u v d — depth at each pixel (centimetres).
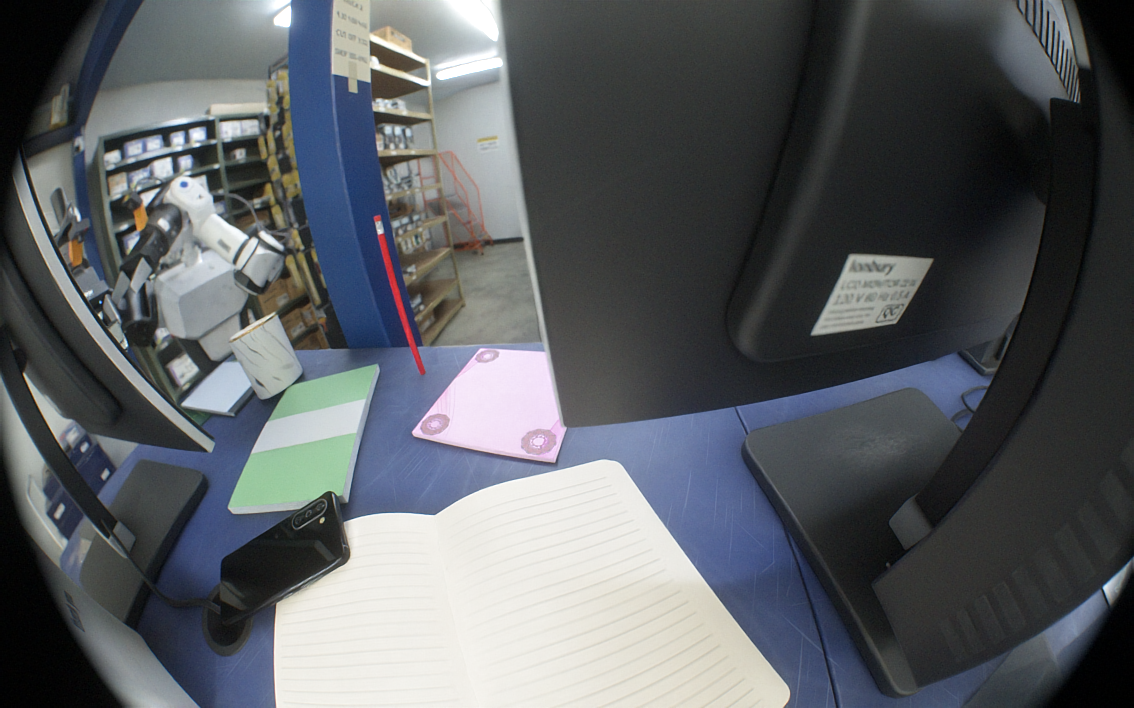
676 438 26.2
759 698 8.0
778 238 8.0
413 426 28.9
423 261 254.7
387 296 43.6
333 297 40.3
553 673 10.1
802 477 19.0
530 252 9.6
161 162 65.1
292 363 34.4
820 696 7.1
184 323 39.6
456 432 27.5
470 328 274.0
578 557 16.4
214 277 46.6
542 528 18.1
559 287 10.4
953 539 5.1
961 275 8.8
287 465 21.8
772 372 15.1
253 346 28.7
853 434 21.3
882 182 6.1
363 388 32.8
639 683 9.6
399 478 23.3
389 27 153.4
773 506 19.1
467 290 359.3
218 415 28.3
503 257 472.5
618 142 7.3
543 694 9.1
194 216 32.5
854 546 13.4
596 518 19.2
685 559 16.8
